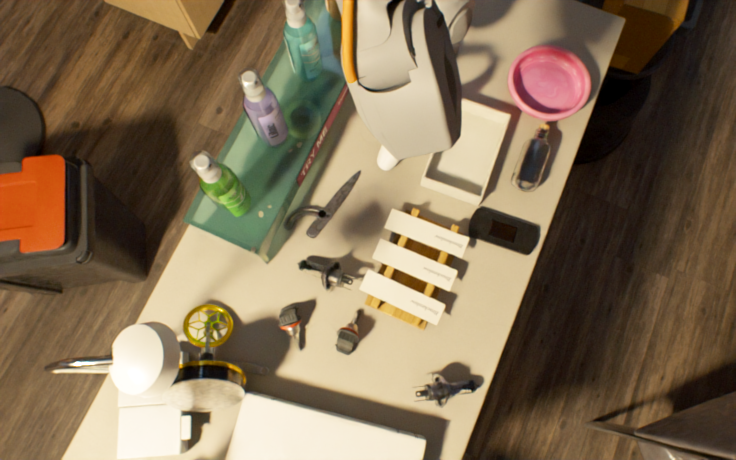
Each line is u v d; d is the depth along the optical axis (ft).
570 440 4.962
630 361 5.138
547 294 5.312
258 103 2.168
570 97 2.563
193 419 2.231
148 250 5.468
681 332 5.203
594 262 5.390
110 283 5.384
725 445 3.045
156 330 1.466
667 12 3.739
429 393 2.137
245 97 2.045
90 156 5.743
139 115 5.862
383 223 2.441
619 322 5.234
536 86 2.580
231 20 6.161
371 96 1.481
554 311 5.269
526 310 5.274
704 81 5.899
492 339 2.303
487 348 2.294
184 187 5.640
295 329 2.247
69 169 4.037
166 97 5.915
